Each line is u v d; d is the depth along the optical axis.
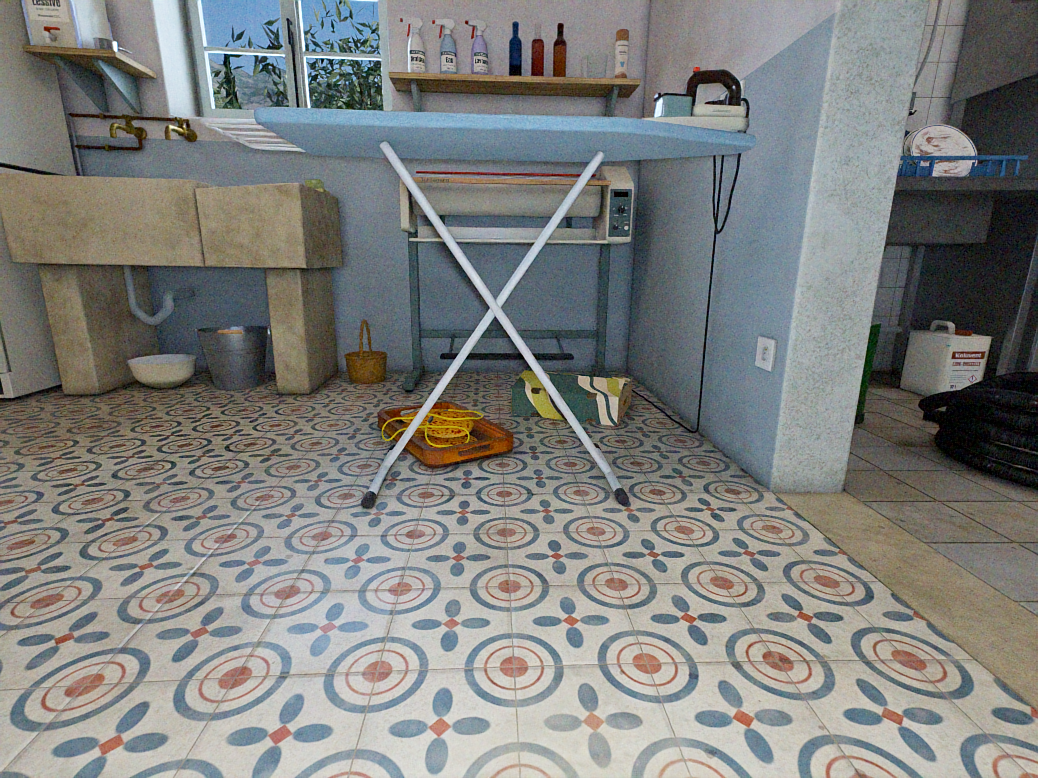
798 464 1.412
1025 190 2.108
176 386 2.472
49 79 2.405
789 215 1.337
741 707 0.742
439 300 2.781
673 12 2.192
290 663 0.812
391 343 2.821
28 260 2.117
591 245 2.756
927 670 0.818
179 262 2.144
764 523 1.253
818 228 1.272
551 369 2.897
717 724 0.715
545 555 1.106
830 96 1.207
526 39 2.524
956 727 0.723
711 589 1.001
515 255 2.748
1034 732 0.720
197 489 1.405
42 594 0.978
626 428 1.937
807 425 1.387
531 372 2.176
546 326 2.841
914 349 2.508
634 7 2.517
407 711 0.728
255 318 2.756
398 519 1.251
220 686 0.770
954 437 1.659
